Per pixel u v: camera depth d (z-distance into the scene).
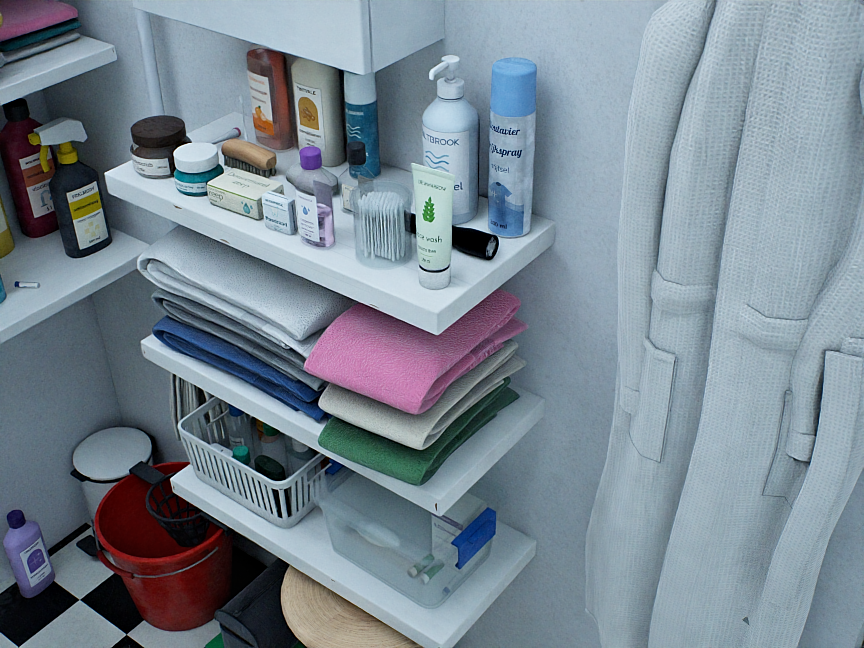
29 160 1.957
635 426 1.355
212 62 1.681
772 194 1.078
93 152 2.020
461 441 1.471
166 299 1.641
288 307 1.473
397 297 1.271
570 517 1.678
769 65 1.021
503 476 1.731
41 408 2.293
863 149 1.017
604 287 1.411
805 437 1.203
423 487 1.434
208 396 2.038
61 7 1.765
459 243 1.331
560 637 1.847
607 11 1.214
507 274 1.348
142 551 2.345
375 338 1.376
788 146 1.036
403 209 1.312
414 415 1.373
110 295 2.247
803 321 1.137
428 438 1.397
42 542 2.311
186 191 1.471
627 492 1.417
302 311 1.468
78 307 2.278
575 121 1.313
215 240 1.603
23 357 2.207
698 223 1.149
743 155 1.083
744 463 1.259
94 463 2.320
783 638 1.398
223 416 1.911
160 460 2.479
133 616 2.295
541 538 1.748
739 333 1.186
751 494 1.293
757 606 1.397
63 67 1.717
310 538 1.768
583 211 1.372
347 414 1.402
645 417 1.326
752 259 1.133
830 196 1.048
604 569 1.529
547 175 1.380
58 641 2.244
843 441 1.167
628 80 1.240
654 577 1.502
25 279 1.922
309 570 1.733
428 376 1.324
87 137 1.902
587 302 1.442
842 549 1.377
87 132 2.000
